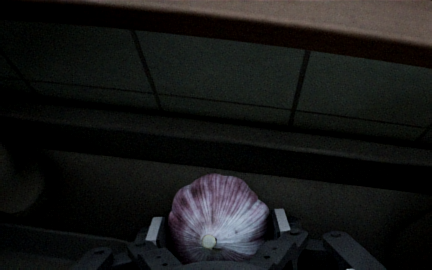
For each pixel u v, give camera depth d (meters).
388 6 0.251
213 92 0.387
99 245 0.523
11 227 0.487
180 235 0.291
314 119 0.419
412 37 0.248
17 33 0.319
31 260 0.649
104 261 0.238
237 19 0.243
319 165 0.467
